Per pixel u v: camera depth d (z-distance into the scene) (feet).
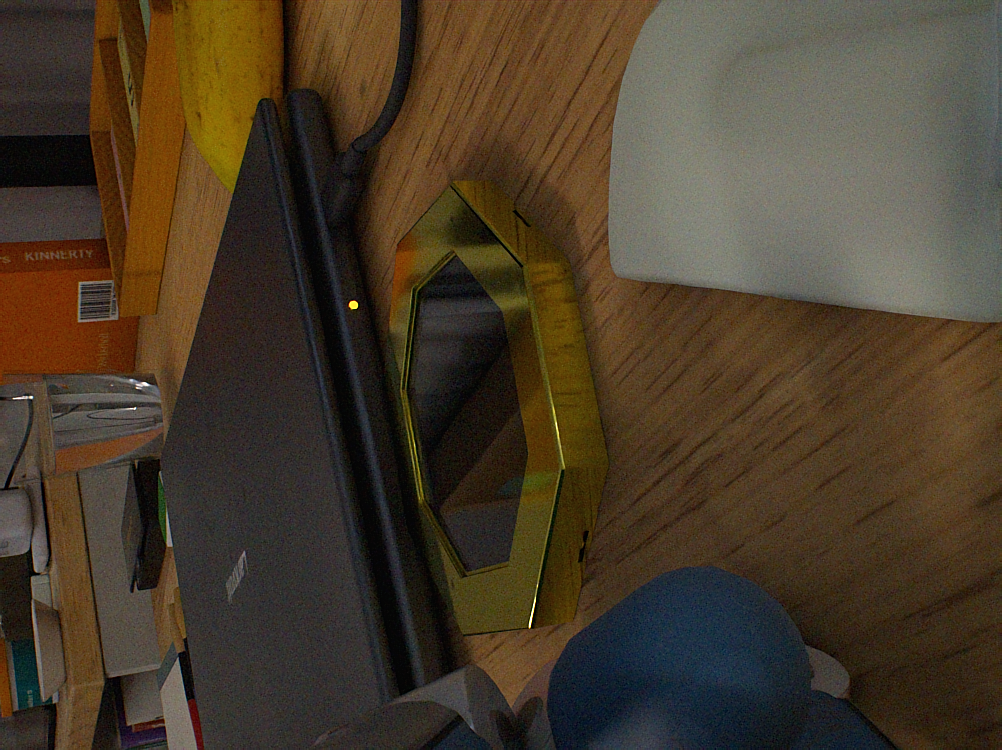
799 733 0.370
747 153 0.538
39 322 2.592
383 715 0.361
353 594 1.041
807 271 0.527
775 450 0.595
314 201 1.161
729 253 0.575
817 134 0.494
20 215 3.322
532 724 0.413
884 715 0.540
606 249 0.730
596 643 0.384
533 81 0.798
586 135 0.739
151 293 2.368
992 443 0.468
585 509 0.766
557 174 0.779
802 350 0.568
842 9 0.480
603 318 0.742
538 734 0.407
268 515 1.321
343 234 1.155
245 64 1.281
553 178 0.785
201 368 1.613
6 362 2.681
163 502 2.370
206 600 1.760
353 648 1.058
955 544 0.491
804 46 0.498
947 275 0.451
